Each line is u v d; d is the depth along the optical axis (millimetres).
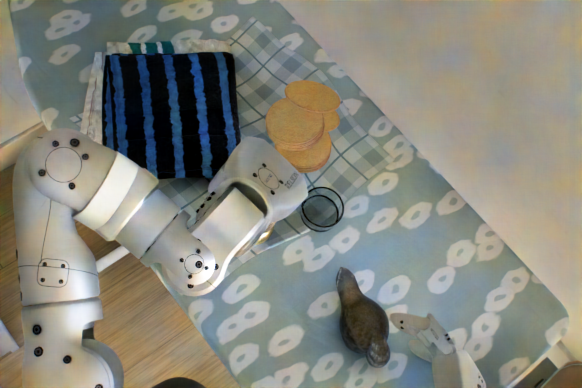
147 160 976
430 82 1061
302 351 929
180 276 675
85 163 659
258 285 961
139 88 1014
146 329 1820
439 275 992
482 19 912
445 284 987
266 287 960
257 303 950
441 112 1077
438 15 972
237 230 679
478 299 983
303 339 936
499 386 936
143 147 977
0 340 1619
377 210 1024
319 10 1192
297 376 915
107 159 666
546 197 992
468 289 987
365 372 926
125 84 1014
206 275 677
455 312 972
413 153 1070
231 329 932
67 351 637
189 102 1011
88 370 634
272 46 1125
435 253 1005
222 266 684
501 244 1021
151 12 1131
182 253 671
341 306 920
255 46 1122
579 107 862
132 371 1773
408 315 872
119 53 1046
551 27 832
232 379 1788
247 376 909
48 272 646
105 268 1876
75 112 1043
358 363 930
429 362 939
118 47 1048
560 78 861
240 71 1100
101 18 1117
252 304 949
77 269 654
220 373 1792
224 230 678
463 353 812
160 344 1807
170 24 1125
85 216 661
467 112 1030
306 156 1023
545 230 1031
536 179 989
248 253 977
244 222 681
